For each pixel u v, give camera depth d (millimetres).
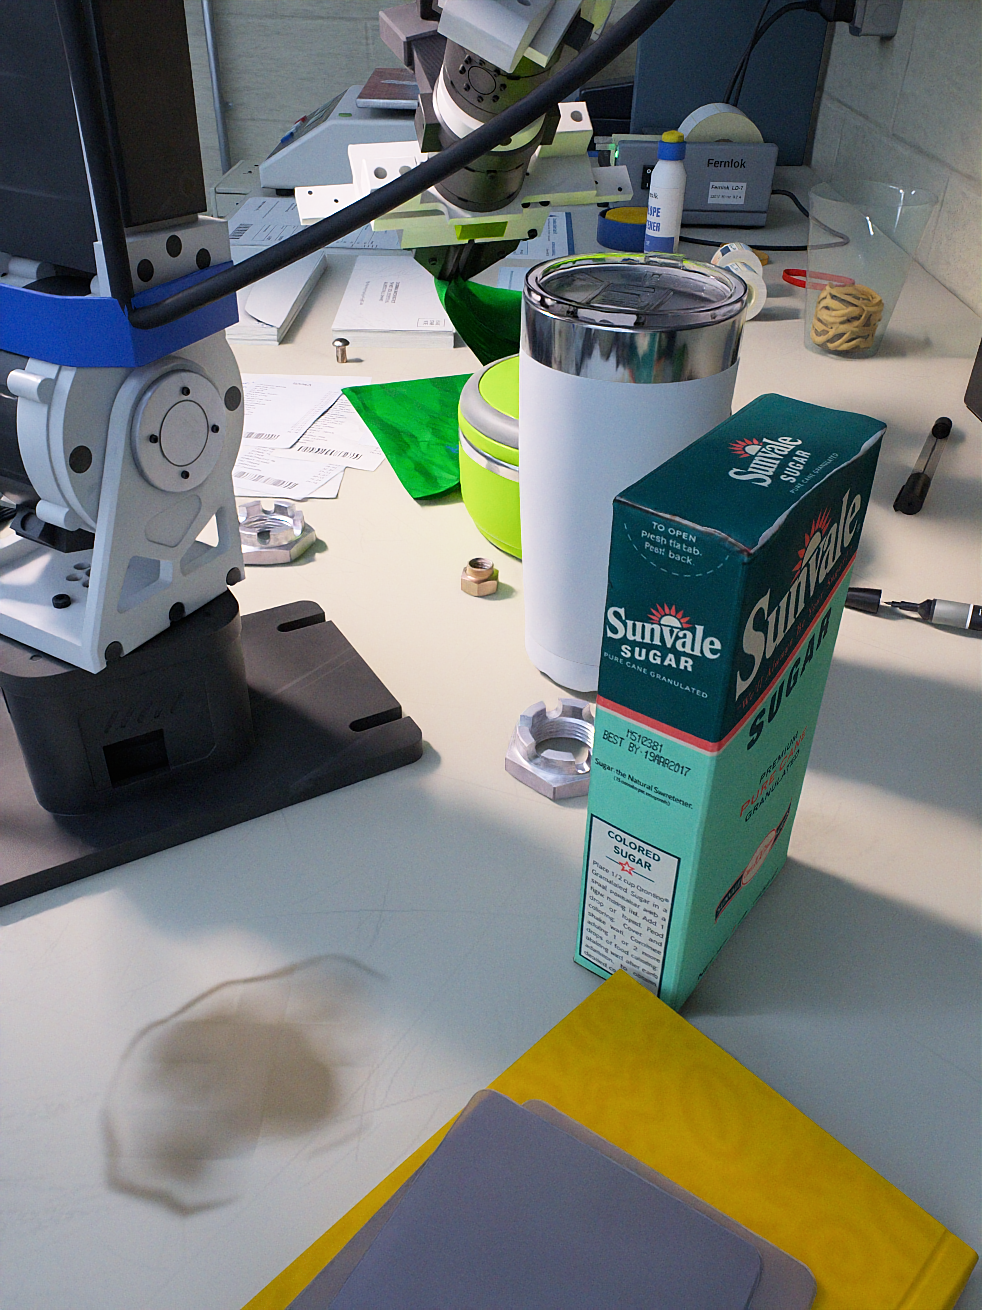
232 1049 332
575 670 477
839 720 476
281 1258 282
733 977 359
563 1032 319
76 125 312
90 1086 322
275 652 493
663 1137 294
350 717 454
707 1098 304
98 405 338
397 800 427
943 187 1073
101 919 374
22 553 409
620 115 1862
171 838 401
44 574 399
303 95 2434
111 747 412
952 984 359
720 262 986
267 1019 342
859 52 1351
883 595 566
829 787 439
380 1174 301
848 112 1385
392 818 418
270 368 830
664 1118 298
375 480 670
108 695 381
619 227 1130
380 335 871
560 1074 308
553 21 497
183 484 367
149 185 324
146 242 327
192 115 331
